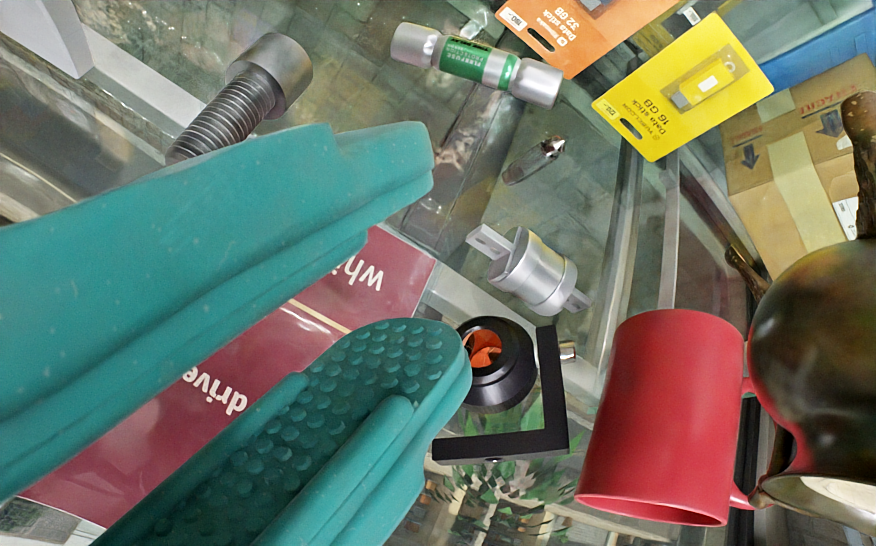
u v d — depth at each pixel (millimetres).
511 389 243
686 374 177
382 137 58
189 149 127
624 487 162
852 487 83
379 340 87
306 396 73
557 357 247
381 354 83
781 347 85
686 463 155
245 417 66
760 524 799
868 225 80
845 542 771
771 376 89
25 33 174
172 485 52
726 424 165
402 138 60
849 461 68
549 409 231
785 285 90
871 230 79
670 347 189
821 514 89
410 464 62
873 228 79
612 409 196
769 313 93
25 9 159
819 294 78
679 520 192
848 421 72
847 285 73
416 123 66
